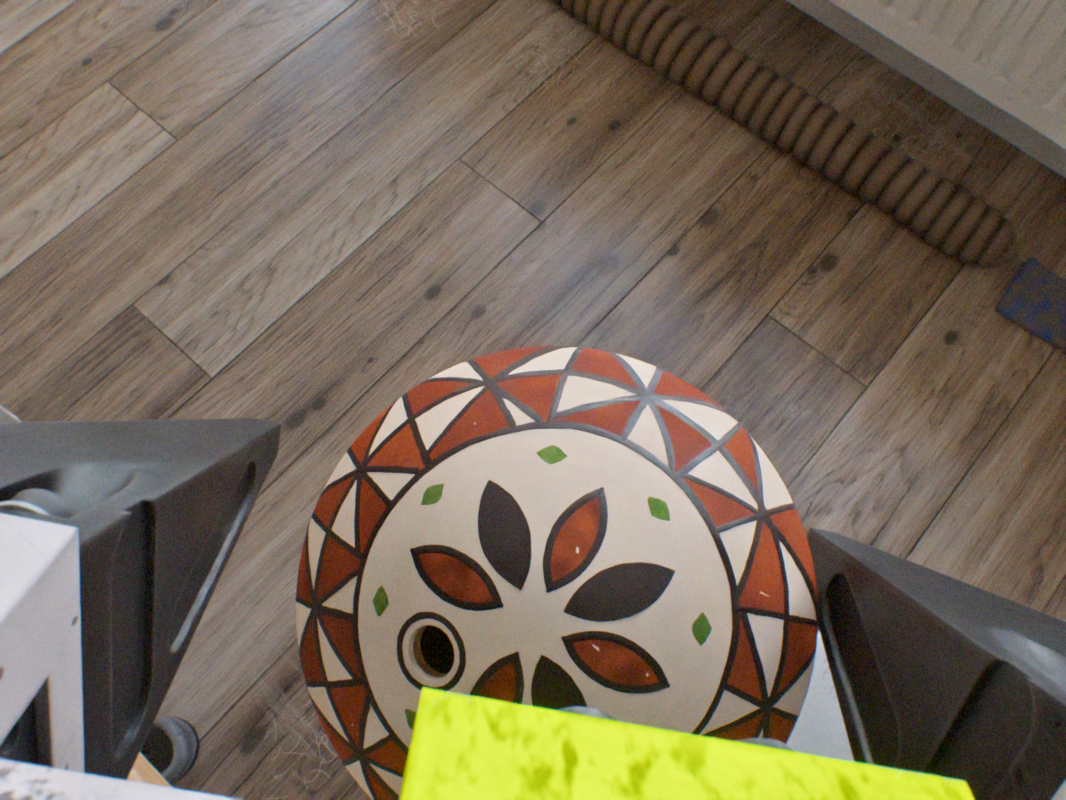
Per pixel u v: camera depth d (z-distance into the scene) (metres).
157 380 1.145
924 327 1.202
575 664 0.108
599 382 0.126
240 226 1.233
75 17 1.364
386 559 0.118
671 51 1.288
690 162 1.292
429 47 1.359
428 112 1.313
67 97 1.307
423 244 1.230
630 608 0.110
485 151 1.290
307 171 1.269
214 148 1.280
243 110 1.306
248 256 1.216
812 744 0.266
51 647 0.064
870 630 0.111
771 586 0.118
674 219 1.255
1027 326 1.194
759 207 1.267
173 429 0.110
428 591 0.114
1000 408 1.161
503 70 1.346
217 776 0.973
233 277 1.203
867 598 0.114
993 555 1.088
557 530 0.112
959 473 1.126
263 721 0.996
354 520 0.124
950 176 1.296
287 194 1.254
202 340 1.167
